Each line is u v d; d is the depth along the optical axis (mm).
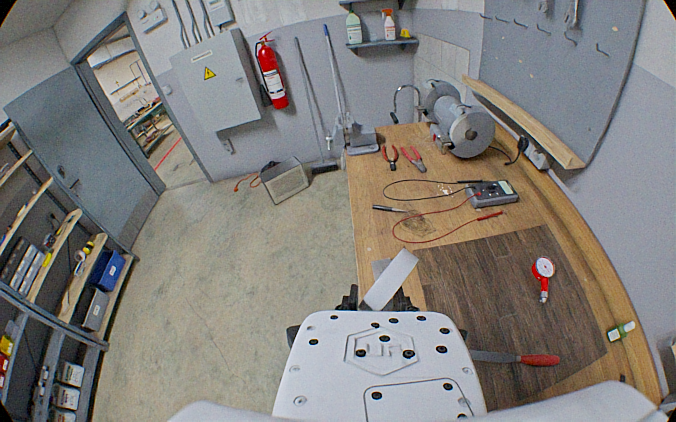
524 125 544
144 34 1221
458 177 733
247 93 1653
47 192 1079
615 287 314
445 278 509
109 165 1804
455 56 1009
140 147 3582
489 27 622
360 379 84
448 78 1176
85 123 1426
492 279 479
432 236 599
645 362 166
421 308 478
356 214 696
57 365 747
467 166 764
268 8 1312
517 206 608
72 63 1106
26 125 742
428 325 124
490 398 310
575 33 287
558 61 386
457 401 67
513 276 469
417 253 569
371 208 702
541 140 484
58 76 966
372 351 105
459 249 553
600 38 224
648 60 137
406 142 916
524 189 647
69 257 1279
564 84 398
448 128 758
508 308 423
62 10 641
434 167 785
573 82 364
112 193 1845
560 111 447
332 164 2219
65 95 1110
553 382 282
